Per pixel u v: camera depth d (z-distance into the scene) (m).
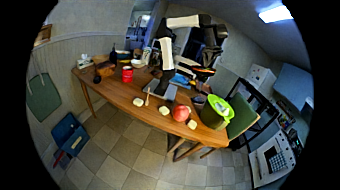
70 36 0.268
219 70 2.053
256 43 1.264
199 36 4.611
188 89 0.731
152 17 1.368
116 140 0.789
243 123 0.512
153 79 0.655
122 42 1.005
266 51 1.149
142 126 1.089
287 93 0.560
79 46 0.421
